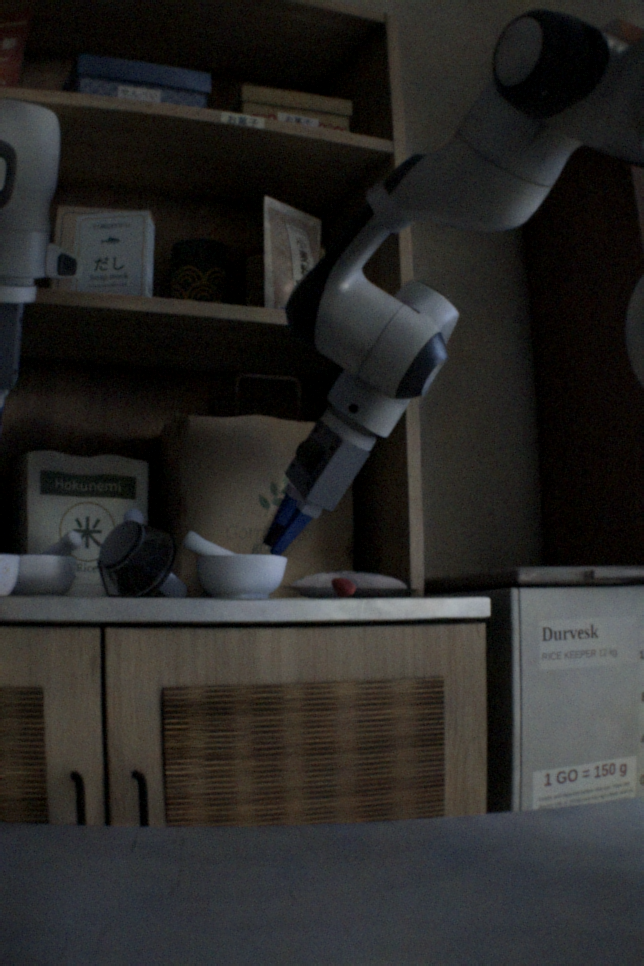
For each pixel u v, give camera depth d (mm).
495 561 1665
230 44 1468
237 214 1555
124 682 986
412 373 1055
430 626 1126
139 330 1281
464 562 1642
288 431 1373
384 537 1368
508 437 1708
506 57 762
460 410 1677
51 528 1251
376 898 532
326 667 1071
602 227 1555
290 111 1357
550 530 1683
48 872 578
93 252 1248
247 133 1310
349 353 1069
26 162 888
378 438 1397
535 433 1731
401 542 1321
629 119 733
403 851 653
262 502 1347
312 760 1048
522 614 1164
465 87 1786
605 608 1213
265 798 1023
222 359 1434
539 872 567
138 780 949
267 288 1327
